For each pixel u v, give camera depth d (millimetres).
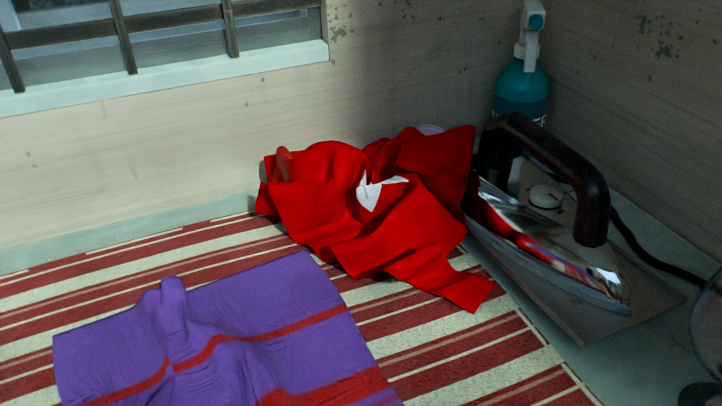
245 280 596
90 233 680
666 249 634
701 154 610
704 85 587
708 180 610
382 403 471
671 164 649
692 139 616
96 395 483
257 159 735
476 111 837
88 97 617
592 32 710
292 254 628
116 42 648
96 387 490
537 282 574
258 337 530
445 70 779
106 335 537
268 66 678
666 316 553
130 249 643
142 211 709
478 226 635
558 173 550
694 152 617
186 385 489
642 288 564
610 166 738
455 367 500
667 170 656
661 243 643
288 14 709
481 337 528
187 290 586
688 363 507
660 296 554
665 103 636
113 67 631
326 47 695
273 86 693
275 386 464
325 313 555
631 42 659
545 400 471
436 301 566
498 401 471
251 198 733
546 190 596
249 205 720
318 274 601
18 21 620
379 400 473
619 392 484
